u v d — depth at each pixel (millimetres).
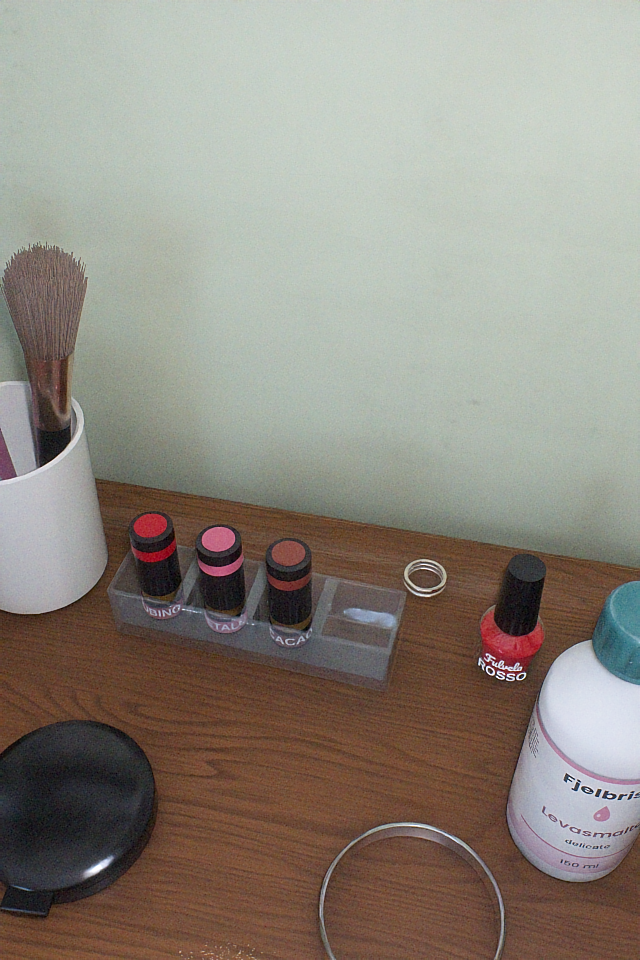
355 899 340
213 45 349
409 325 415
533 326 401
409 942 329
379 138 359
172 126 375
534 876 347
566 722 289
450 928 333
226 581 398
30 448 448
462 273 391
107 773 360
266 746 387
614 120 335
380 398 447
